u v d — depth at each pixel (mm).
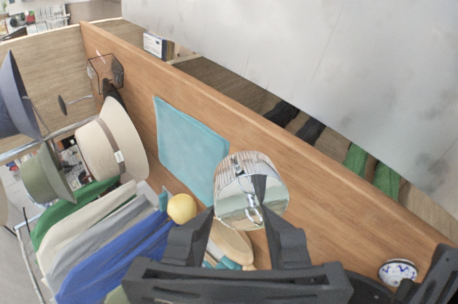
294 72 210
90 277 629
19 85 526
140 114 561
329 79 184
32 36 618
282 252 120
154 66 414
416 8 101
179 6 301
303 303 85
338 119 190
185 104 381
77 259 681
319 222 244
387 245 170
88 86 896
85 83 878
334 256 238
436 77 106
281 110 735
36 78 702
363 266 201
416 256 138
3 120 376
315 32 177
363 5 134
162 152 517
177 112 402
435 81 107
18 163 4283
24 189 4980
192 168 441
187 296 102
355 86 166
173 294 103
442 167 114
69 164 5866
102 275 653
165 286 101
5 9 2731
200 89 338
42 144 588
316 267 104
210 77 596
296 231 128
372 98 157
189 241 139
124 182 5057
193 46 313
